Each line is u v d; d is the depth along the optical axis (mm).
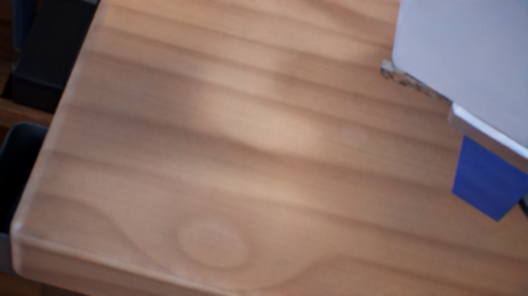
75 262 376
